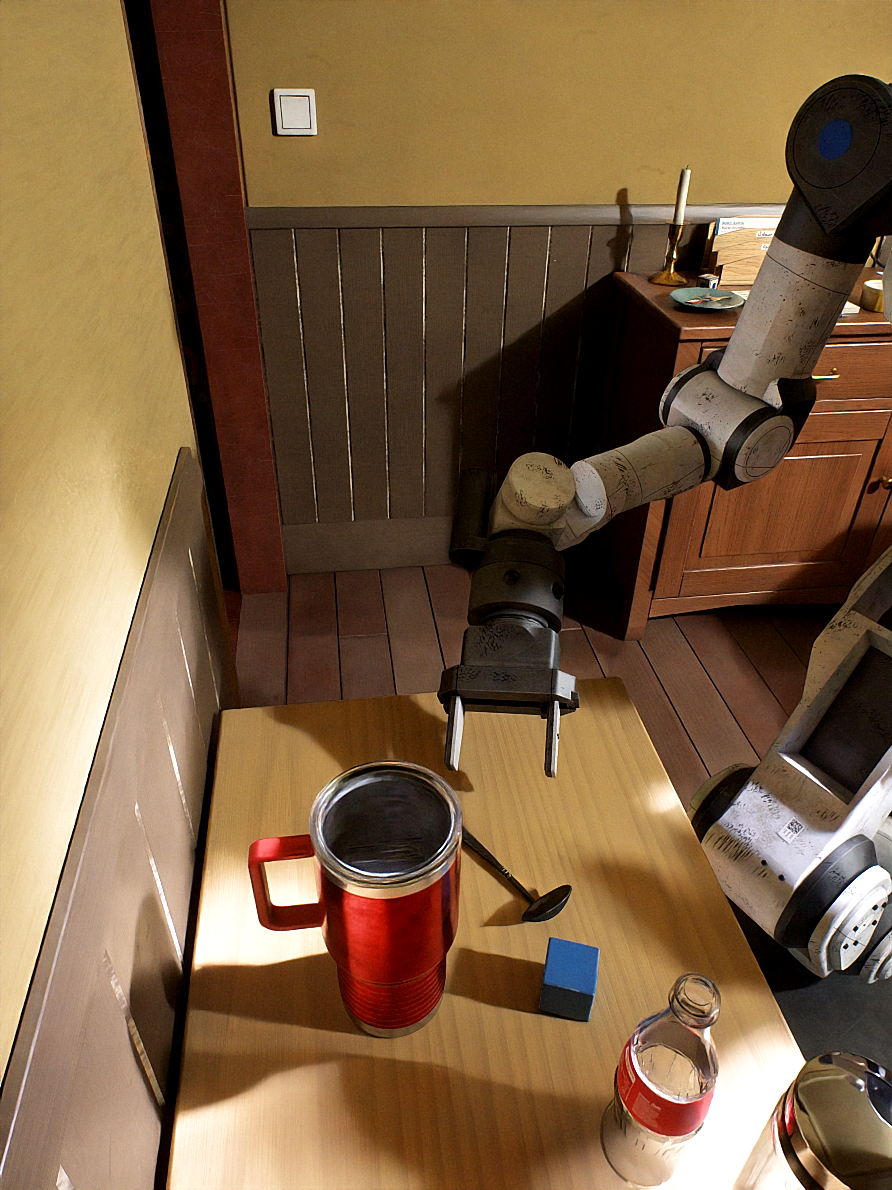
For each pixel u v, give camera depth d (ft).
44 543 1.343
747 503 6.182
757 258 6.001
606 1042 1.823
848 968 3.554
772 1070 1.780
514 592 2.394
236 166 5.374
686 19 5.548
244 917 2.059
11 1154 0.999
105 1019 1.383
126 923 1.541
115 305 1.911
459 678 2.353
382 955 1.582
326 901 1.569
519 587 2.401
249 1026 1.838
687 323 5.302
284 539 7.326
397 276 6.198
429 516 7.427
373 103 5.565
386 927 1.530
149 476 2.142
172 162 5.366
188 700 2.273
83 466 1.581
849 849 2.663
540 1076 1.762
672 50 5.640
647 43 5.595
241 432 6.413
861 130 2.259
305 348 6.405
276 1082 1.743
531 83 5.632
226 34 5.132
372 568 7.635
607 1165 1.627
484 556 2.509
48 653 1.327
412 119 5.652
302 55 5.355
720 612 7.183
